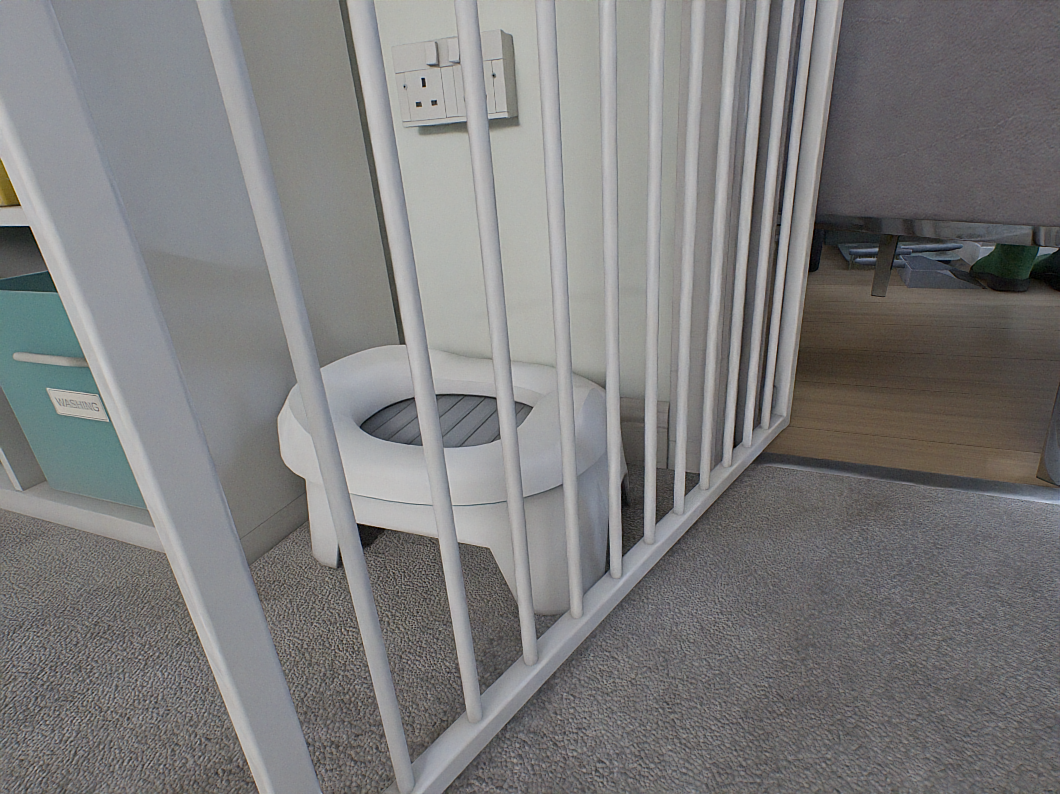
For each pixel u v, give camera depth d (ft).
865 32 2.416
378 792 1.355
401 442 1.973
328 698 1.599
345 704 1.577
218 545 0.748
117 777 1.443
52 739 1.555
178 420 0.680
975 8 2.082
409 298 0.919
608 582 1.694
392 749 1.126
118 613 1.975
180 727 1.554
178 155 1.763
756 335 2.178
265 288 2.095
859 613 1.748
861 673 1.559
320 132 2.267
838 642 1.655
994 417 2.817
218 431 1.974
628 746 1.413
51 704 1.657
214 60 0.662
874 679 1.540
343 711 1.558
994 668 1.552
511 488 1.236
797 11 2.002
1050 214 2.047
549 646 1.493
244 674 0.817
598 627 1.761
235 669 0.805
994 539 2.015
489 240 1.025
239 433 2.052
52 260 0.586
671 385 2.413
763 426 2.499
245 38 1.936
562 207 1.150
